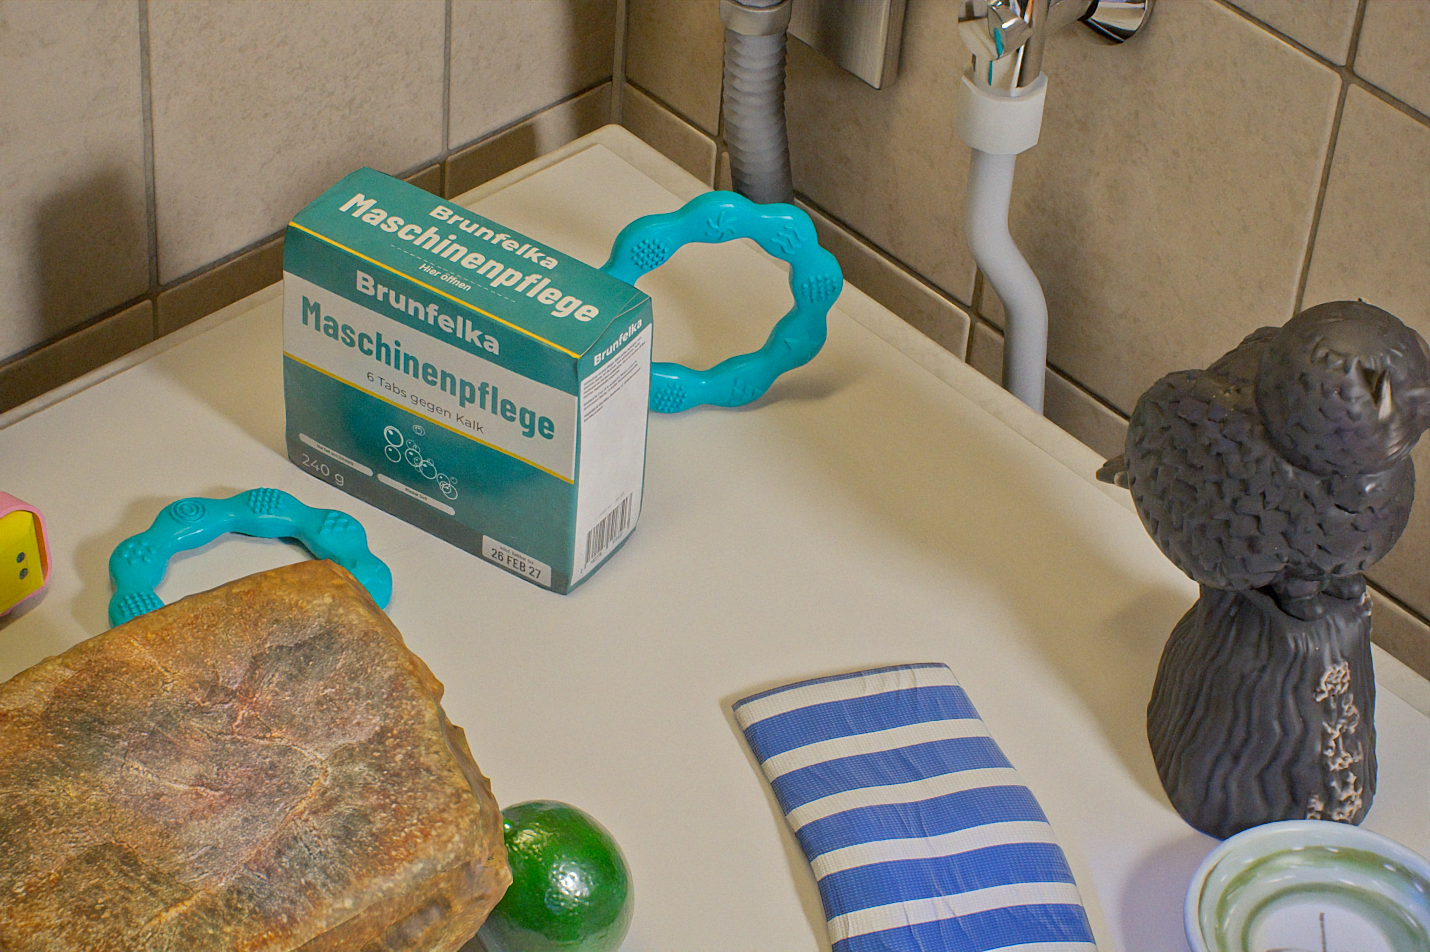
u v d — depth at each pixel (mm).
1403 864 1262
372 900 1135
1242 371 1233
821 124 1585
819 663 1347
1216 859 1254
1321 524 1220
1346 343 1199
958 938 1239
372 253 1330
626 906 1209
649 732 1315
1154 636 1369
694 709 1325
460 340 1319
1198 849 1289
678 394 1435
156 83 1476
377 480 1384
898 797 1284
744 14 1503
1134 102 1439
